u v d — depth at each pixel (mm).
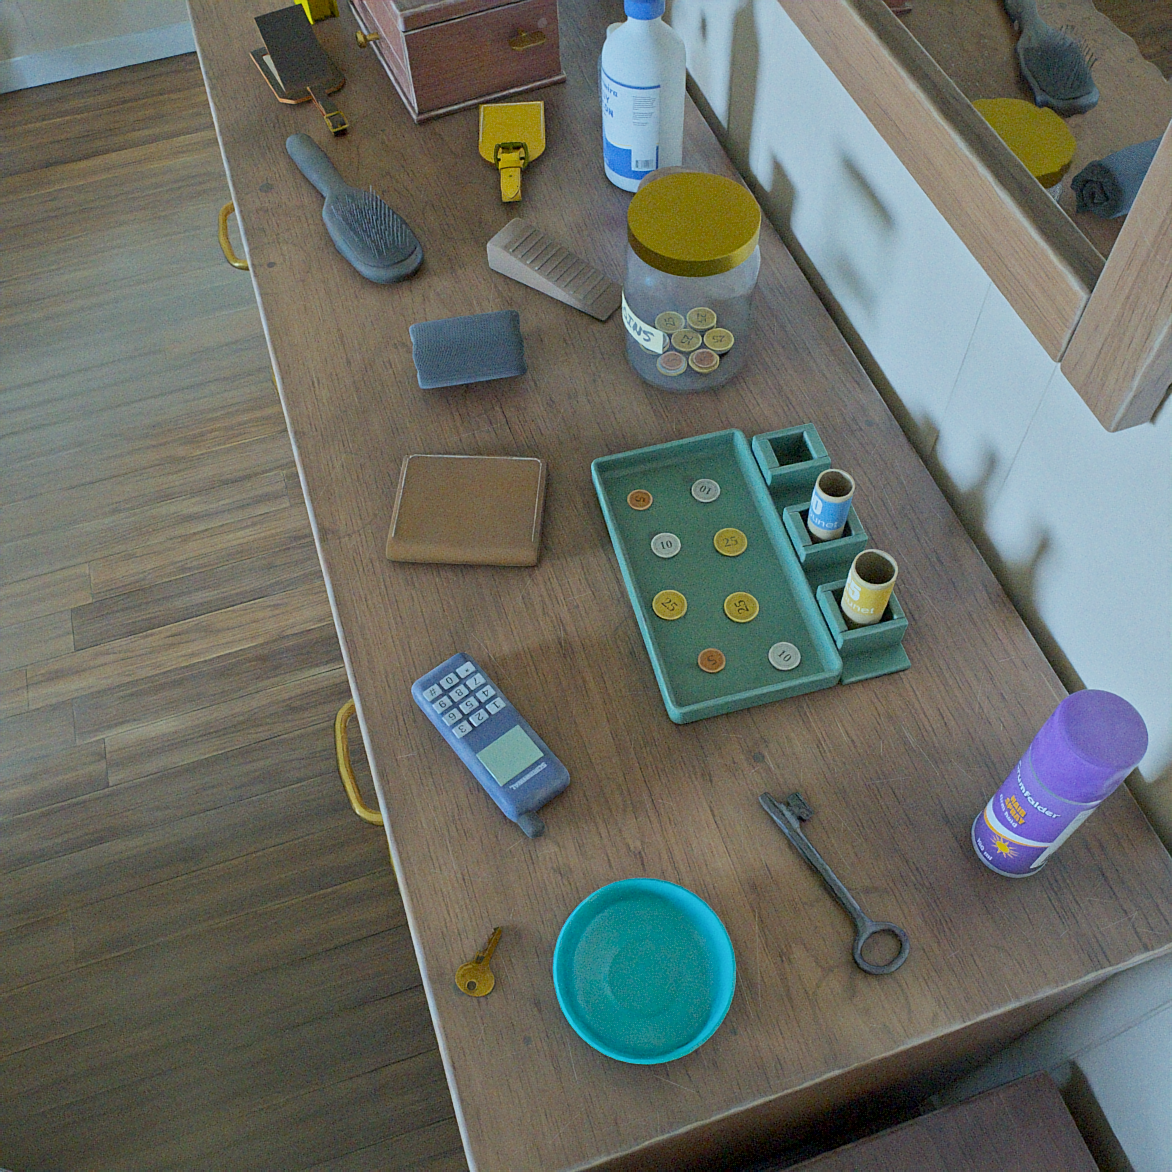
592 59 1156
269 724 1671
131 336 2115
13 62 2497
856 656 767
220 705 1691
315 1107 1387
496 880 698
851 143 859
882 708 753
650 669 774
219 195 2327
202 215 2294
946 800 717
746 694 737
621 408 901
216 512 1886
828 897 686
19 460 1961
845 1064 635
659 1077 634
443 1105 1384
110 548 1853
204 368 2064
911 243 816
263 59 1167
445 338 874
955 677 763
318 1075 1407
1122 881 685
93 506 1901
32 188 2360
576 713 758
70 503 1906
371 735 754
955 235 756
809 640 778
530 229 976
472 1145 618
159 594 1801
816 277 991
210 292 2171
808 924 677
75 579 1822
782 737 744
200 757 1646
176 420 1998
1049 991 653
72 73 2558
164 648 1747
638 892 672
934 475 885
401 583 818
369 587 817
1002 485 791
